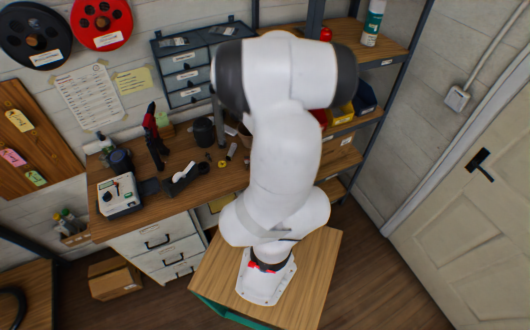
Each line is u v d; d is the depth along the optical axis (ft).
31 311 4.012
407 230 5.204
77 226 4.626
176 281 5.264
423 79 3.686
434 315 4.742
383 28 3.990
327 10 3.809
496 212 3.195
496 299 3.550
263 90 1.101
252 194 1.496
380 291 5.153
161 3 2.705
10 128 2.734
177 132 3.969
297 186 1.252
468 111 3.166
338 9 3.876
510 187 2.945
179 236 3.770
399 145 4.702
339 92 1.136
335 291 5.193
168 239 3.517
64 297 4.810
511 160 2.826
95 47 2.425
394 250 5.757
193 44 2.880
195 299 5.042
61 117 3.062
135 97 3.460
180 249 4.098
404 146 4.589
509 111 2.667
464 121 3.277
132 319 4.671
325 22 3.735
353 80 1.119
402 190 5.005
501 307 3.508
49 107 2.879
